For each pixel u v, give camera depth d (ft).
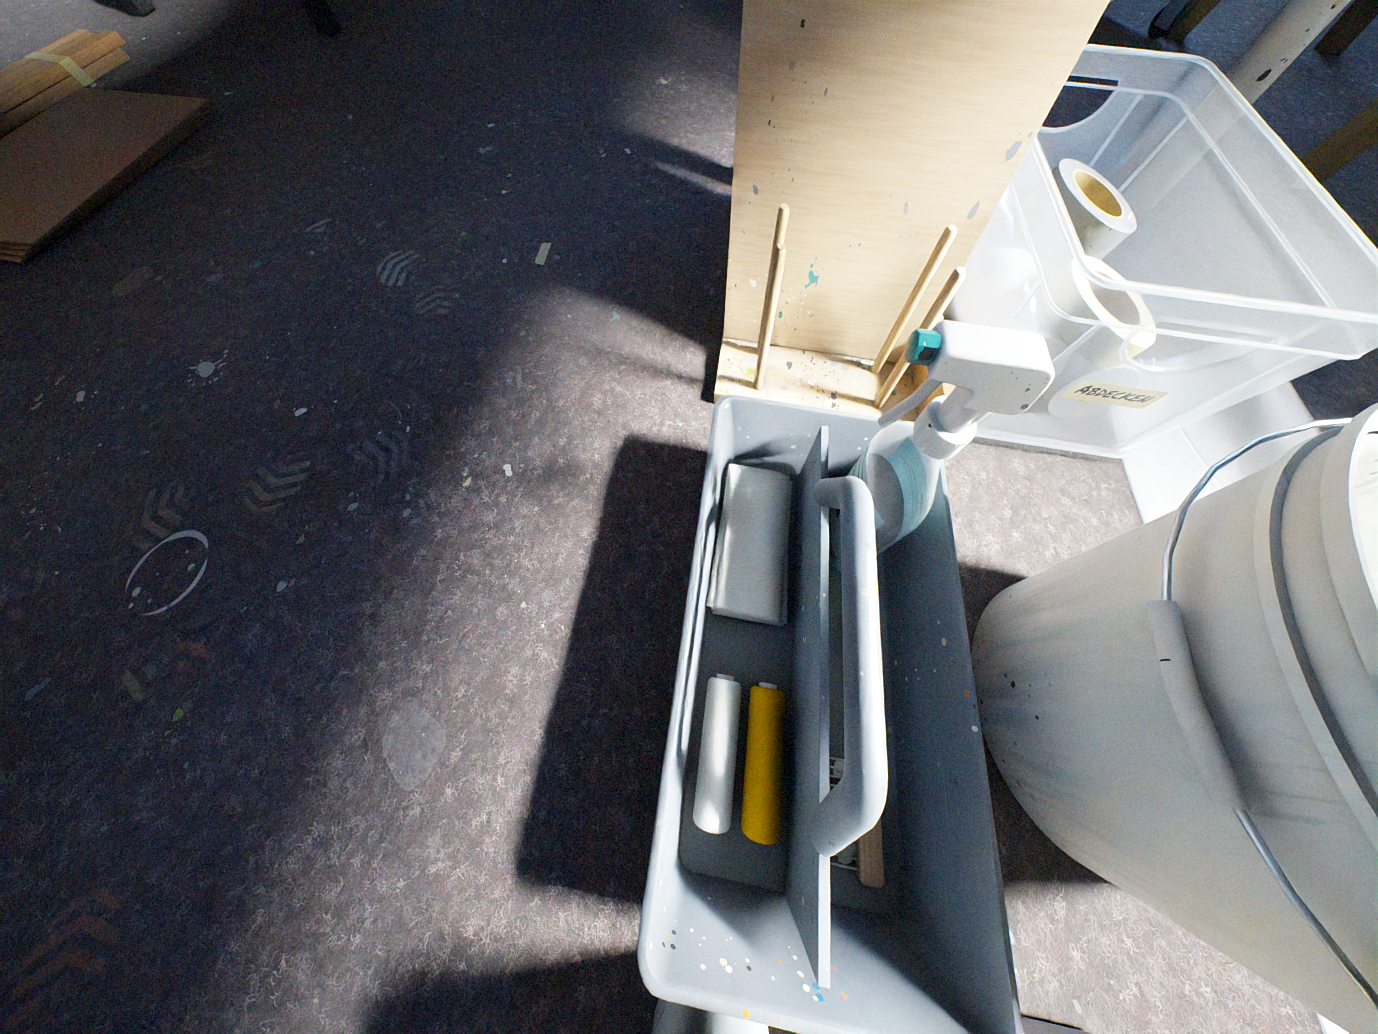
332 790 1.002
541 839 0.970
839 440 1.185
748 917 0.825
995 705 1.010
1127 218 1.294
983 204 1.081
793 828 0.911
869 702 0.587
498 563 1.248
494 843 0.965
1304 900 0.478
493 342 1.623
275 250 1.827
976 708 0.806
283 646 1.138
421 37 2.754
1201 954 0.907
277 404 1.479
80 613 1.164
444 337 1.629
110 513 1.292
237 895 0.918
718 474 1.214
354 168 2.103
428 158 2.154
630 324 1.678
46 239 1.780
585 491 1.355
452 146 2.206
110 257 1.788
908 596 1.092
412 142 2.215
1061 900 0.941
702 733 0.995
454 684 1.106
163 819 0.972
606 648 1.151
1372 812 0.404
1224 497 0.652
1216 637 0.553
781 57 0.921
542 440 1.436
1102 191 1.362
